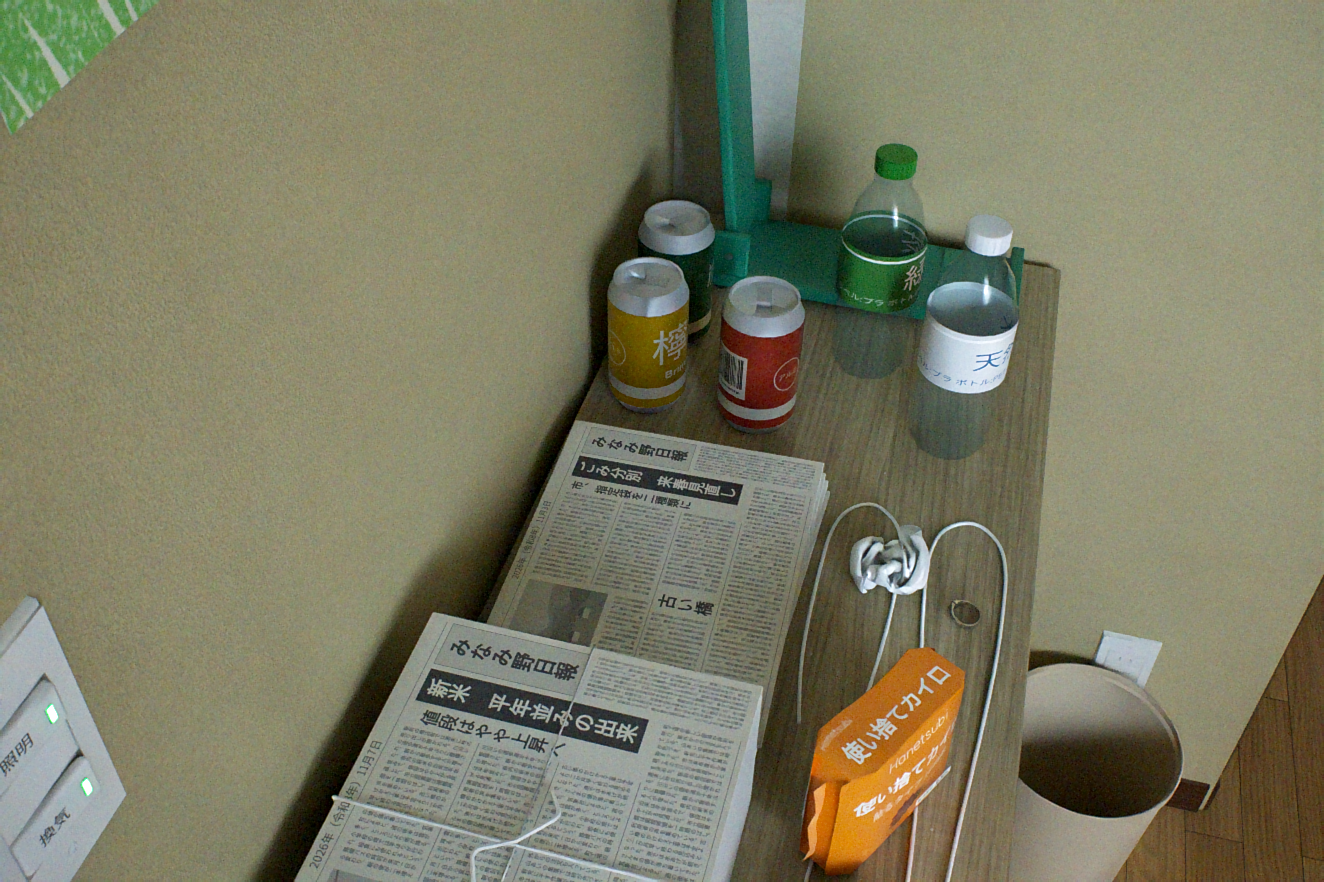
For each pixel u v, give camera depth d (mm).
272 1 554
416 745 745
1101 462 1467
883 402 1156
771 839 839
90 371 481
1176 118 1196
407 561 835
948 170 1290
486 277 879
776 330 1046
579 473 1044
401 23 679
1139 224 1273
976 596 992
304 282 630
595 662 791
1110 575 1570
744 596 952
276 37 562
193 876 631
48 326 453
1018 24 1180
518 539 1029
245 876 688
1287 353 1319
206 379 560
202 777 622
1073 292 1340
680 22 1265
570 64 968
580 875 687
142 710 559
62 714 482
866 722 775
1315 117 1161
